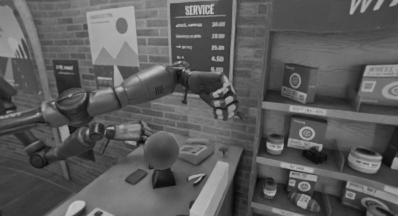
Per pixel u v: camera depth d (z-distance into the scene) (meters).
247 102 1.379
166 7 1.411
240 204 1.652
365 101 1.028
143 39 1.556
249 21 1.229
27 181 2.564
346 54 1.064
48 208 2.154
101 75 1.829
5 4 2.046
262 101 1.063
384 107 0.978
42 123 0.745
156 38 1.509
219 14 1.265
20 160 2.997
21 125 0.725
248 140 1.460
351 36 1.035
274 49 1.202
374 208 1.119
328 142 1.229
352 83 1.091
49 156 1.271
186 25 1.369
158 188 1.094
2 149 3.096
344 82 1.105
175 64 0.949
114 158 2.105
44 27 1.964
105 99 0.793
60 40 1.924
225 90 0.734
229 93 0.748
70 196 2.309
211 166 1.272
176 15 1.376
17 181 2.581
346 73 1.089
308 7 0.865
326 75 1.131
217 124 1.519
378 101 1.009
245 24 1.244
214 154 1.397
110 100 0.798
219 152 1.357
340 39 1.055
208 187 0.911
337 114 0.938
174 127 1.687
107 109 0.809
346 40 1.047
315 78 0.994
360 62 1.052
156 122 1.744
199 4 1.294
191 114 1.583
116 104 0.811
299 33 1.125
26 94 2.448
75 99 0.758
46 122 0.733
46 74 2.159
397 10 0.786
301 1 0.869
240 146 1.498
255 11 1.198
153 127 1.773
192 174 1.201
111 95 0.800
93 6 1.655
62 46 1.938
